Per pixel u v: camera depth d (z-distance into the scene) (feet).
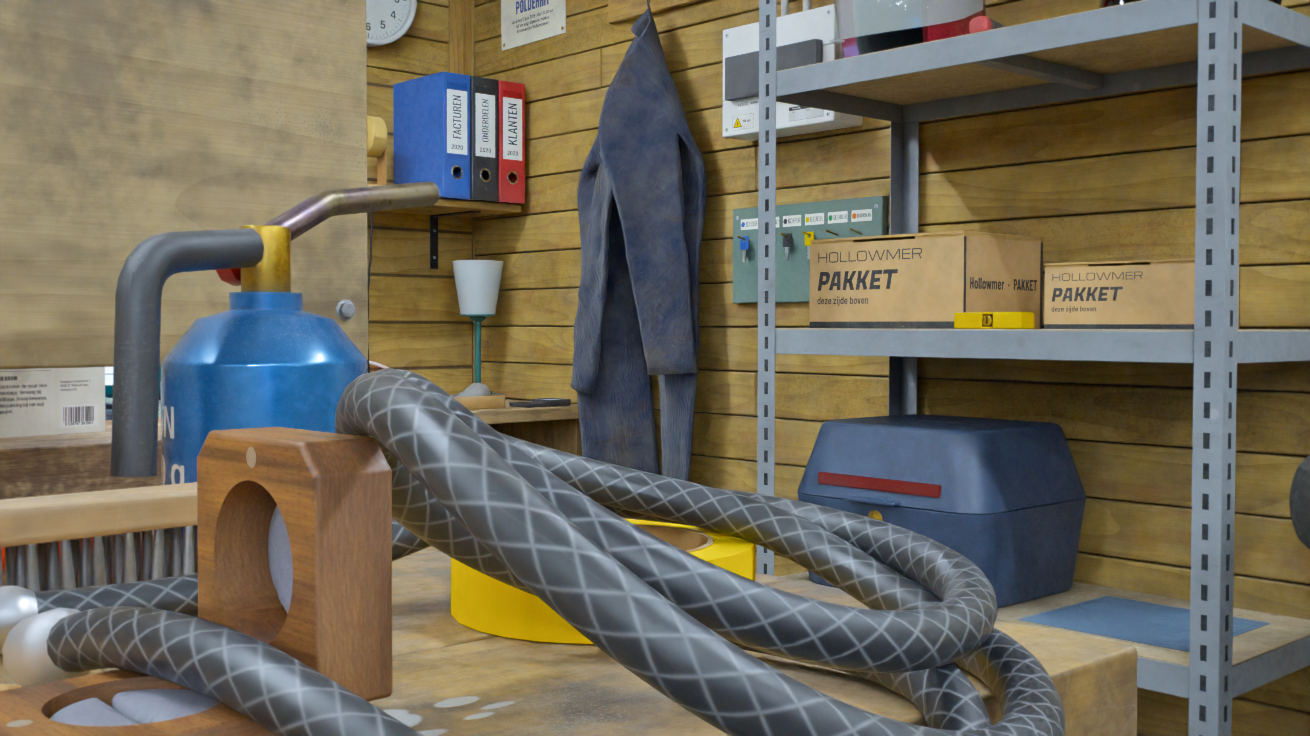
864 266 6.969
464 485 0.820
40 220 2.073
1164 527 6.856
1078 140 7.182
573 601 0.781
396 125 10.778
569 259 10.540
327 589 0.950
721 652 0.781
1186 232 6.739
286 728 0.860
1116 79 6.940
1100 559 7.131
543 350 10.817
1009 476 6.485
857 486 6.802
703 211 9.100
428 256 11.201
